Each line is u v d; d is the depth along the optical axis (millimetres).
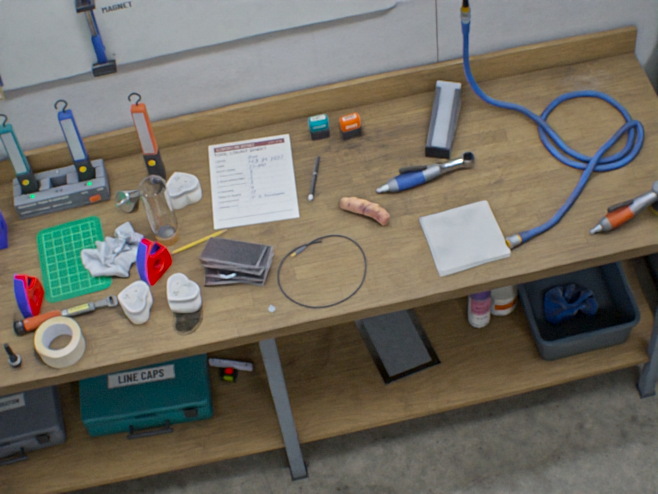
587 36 3337
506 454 3747
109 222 3213
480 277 3021
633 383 3847
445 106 3271
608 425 3771
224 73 3200
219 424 3640
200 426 3641
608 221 3039
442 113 3267
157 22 2979
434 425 3826
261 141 3325
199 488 3766
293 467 3697
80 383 3634
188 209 3216
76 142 3108
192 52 3117
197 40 3055
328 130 3290
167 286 3005
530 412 3822
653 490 3629
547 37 3332
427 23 3202
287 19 3061
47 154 3267
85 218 3224
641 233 3056
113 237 3184
